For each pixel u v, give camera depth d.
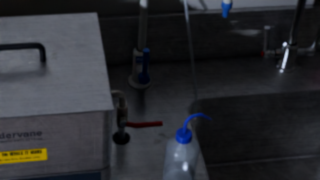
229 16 1.591
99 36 1.221
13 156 1.103
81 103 1.076
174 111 1.514
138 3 1.542
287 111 1.635
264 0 1.605
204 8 1.588
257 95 1.579
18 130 1.064
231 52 1.674
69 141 1.103
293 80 1.631
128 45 1.596
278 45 1.687
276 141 1.700
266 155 1.729
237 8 1.597
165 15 1.554
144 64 1.467
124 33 1.568
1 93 1.082
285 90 1.599
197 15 1.571
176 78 1.606
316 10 1.629
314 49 1.636
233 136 1.657
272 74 1.644
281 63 1.646
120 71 1.613
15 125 1.055
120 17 1.535
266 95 1.585
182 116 1.503
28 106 1.062
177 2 1.561
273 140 1.695
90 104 1.075
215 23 1.599
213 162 1.708
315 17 1.644
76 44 1.197
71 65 1.150
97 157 1.144
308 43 1.702
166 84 1.586
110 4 1.529
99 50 1.188
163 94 1.557
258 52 1.692
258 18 1.613
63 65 1.148
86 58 1.168
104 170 1.174
